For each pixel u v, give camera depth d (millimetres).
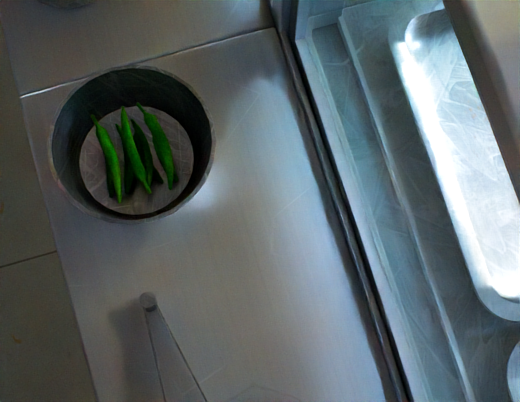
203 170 811
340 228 834
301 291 820
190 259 826
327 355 808
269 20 879
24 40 871
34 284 1640
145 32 875
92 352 805
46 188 838
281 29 861
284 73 867
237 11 881
